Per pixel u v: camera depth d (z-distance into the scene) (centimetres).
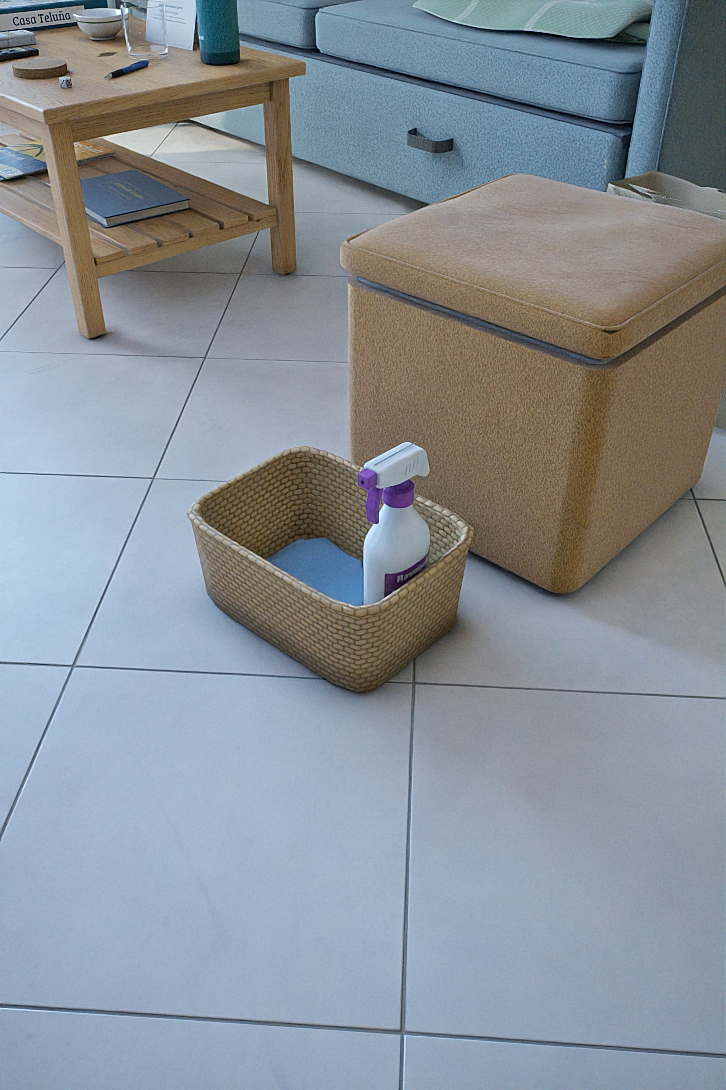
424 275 112.8
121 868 93.0
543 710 109.1
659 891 91.0
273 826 96.8
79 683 112.6
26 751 104.5
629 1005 82.4
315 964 85.3
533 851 94.4
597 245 115.8
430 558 120.7
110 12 203.3
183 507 140.6
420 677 113.2
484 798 99.5
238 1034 80.5
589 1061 78.8
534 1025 81.1
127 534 135.5
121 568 129.4
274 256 208.0
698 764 103.0
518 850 94.5
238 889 91.2
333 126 246.2
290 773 102.0
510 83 200.1
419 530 105.9
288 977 84.4
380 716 108.4
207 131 301.3
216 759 103.6
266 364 176.5
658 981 84.1
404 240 117.9
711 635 118.9
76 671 114.1
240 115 273.8
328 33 234.2
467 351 114.1
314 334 186.5
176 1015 81.8
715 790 100.3
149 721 107.9
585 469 111.4
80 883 91.7
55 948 86.5
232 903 90.0
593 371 103.9
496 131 207.7
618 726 107.2
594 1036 80.3
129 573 128.6
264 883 91.7
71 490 144.2
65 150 164.0
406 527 104.2
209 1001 82.7
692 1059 78.9
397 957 85.8
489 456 119.4
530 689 111.8
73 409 163.4
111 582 127.1
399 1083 77.5
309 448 127.1
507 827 96.6
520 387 111.2
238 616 118.9
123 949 86.4
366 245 118.6
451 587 113.2
